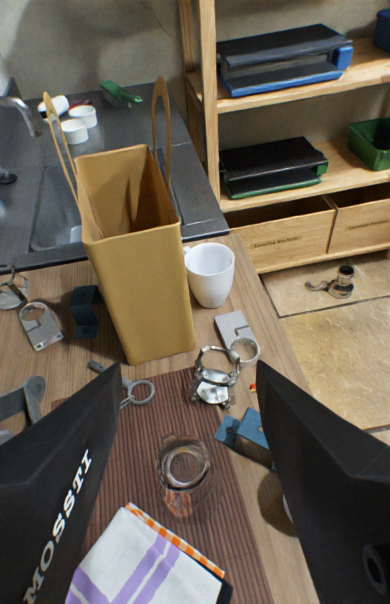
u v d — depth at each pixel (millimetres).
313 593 408
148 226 697
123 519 440
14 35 1420
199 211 911
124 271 472
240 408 552
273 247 1815
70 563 88
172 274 495
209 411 549
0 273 823
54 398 591
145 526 439
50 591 79
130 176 620
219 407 556
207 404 557
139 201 657
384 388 1525
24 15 1387
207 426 534
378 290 1885
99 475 103
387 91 1816
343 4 1541
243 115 1762
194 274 617
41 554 74
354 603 72
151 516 463
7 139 1258
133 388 586
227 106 1291
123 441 529
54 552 80
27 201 1008
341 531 73
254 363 599
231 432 523
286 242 1807
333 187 1614
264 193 1608
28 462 74
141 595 404
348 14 1567
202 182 1002
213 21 1119
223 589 406
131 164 607
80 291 677
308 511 88
